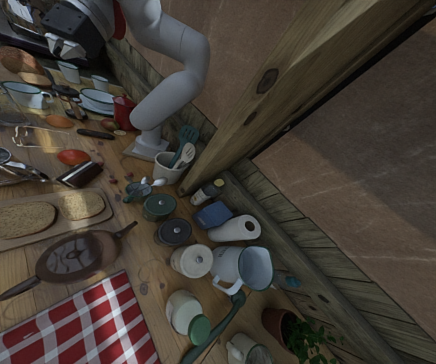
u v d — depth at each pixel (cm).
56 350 24.3
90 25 26.3
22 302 26.1
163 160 57.0
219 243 53.0
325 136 29.8
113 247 31.3
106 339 27.3
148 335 30.1
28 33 75.3
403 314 28.6
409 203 24.7
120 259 36.6
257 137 34.0
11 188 35.9
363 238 31.5
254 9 31.1
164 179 47.8
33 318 24.8
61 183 41.9
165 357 29.5
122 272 34.4
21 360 22.4
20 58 56.9
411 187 23.9
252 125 26.9
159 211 38.5
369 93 23.6
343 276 34.6
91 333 27.0
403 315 28.6
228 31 36.9
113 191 47.5
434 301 26.9
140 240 41.6
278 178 41.0
